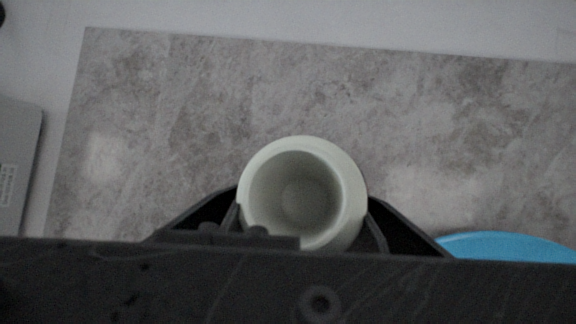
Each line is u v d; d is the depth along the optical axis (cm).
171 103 26.4
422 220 23.4
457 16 25.1
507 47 24.4
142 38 27.4
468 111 23.9
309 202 11.8
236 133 25.6
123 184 26.1
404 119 24.3
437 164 23.7
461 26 25.0
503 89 23.8
